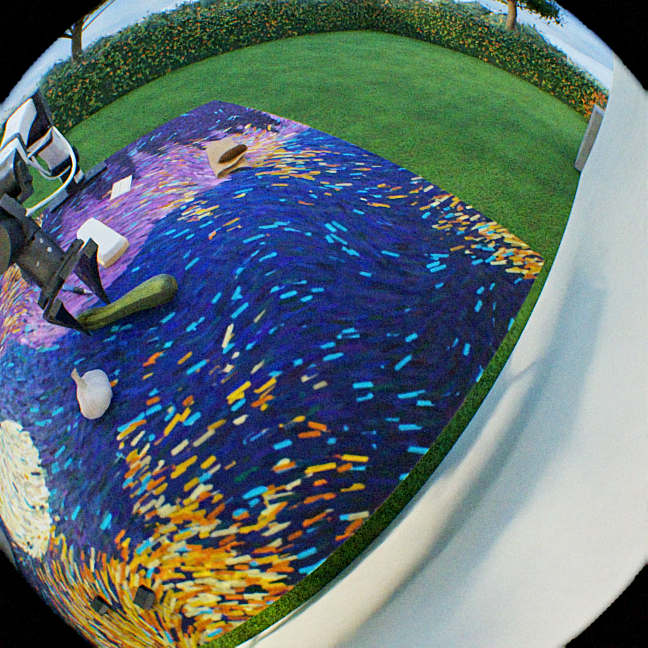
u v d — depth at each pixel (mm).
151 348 375
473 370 365
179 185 545
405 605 375
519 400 771
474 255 456
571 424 389
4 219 172
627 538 106
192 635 195
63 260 270
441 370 366
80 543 233
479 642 157
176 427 328
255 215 491
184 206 510
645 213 391
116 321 394
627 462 187
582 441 321
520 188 2067
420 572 461
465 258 452
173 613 210
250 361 370
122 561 235
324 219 485
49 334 381
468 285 427
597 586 92
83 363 360
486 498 505
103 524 256
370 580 628
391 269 438
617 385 305
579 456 303
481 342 384
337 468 312
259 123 670
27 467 268
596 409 334
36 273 249
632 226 471
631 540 97
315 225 478
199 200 516
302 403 347
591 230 959
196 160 590
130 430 321
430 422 336
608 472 214
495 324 397
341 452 321
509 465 526
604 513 171
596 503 197
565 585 138
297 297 413
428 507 800
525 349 1116
